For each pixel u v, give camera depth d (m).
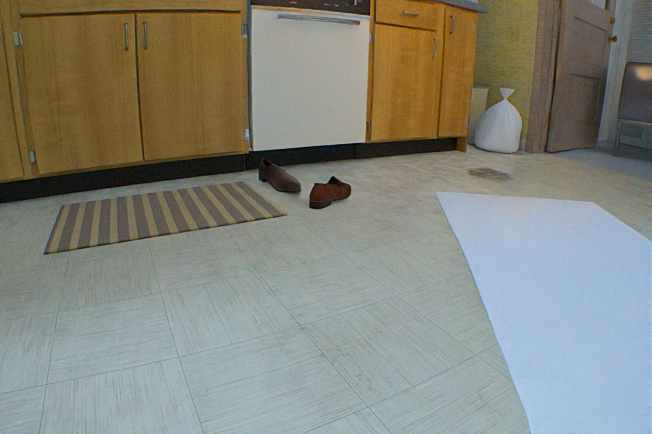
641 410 0.467
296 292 0.829
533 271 0.905
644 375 0.532
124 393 0.520
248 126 1.709
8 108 1.177
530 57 2.352
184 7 1.380
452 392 0.548
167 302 0.770
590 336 0.645
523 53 2.393
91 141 1.368
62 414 0.462
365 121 1.927
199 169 1.710
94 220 1.170
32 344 0.594
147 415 0.486
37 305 0.710
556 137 2.502
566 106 2.498
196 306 0.763
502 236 1.117
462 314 0.749
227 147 1.646
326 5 1.639
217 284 0.849
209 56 1.491
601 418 0.462
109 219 1.183
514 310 0.748
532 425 0.467
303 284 0.862
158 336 0.662
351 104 1.860
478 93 2.586
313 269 0.929
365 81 1.858
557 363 0.585
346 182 1.659
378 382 0.576
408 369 0.603
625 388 0.511
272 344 0.662
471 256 0.992
